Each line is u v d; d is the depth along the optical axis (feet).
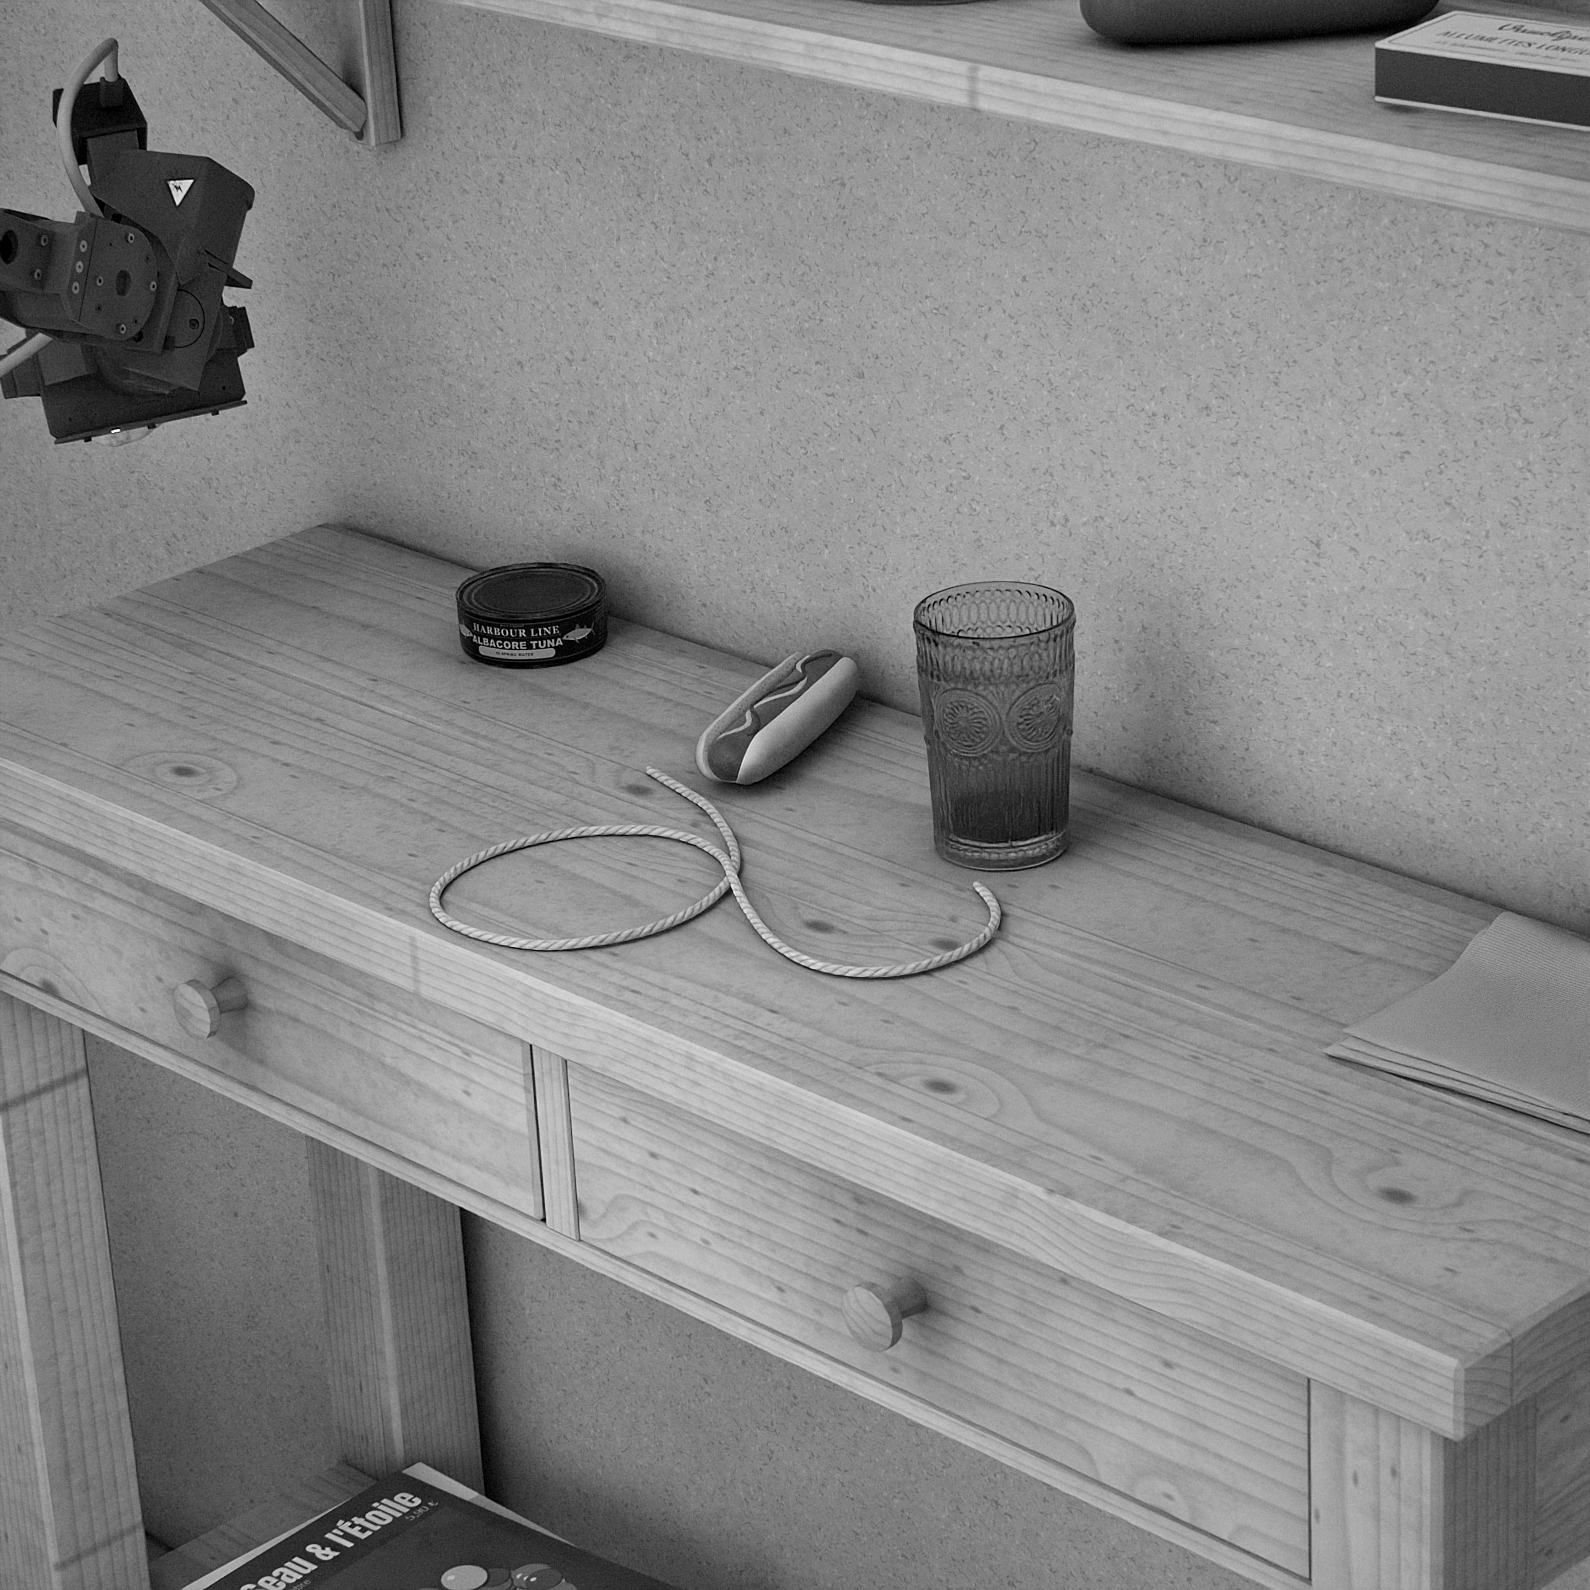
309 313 9.092
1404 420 7.120
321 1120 7.894
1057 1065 6.820
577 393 8.564
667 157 8.171
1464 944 7.136
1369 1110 6.637
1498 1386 6.047
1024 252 7.597
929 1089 6.769
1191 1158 6.529
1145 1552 8.436
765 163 7.990
